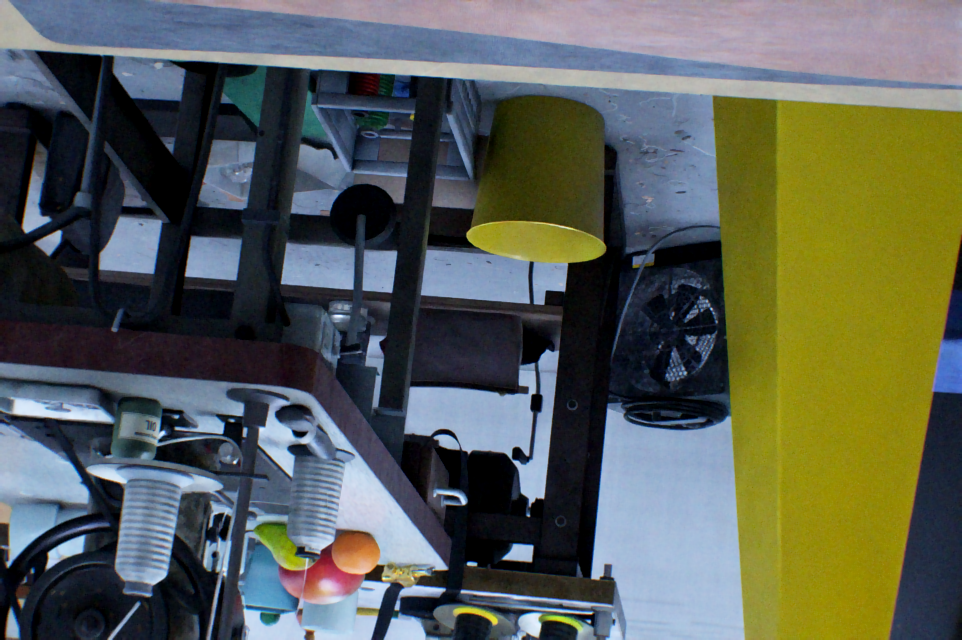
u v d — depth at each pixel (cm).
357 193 250.9
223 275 457.5
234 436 208.1
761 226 235.0
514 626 358.2
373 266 436.7
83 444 230.2
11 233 232.3
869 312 229.8
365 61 74.5
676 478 504.4
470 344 341.0
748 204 240.1
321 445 207.1
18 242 228.1
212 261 447.1
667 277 403.8
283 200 200.8
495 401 514.0
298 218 295.0
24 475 259.6
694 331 393.7
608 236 348.3
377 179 348.6
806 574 224.6
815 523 225.5
